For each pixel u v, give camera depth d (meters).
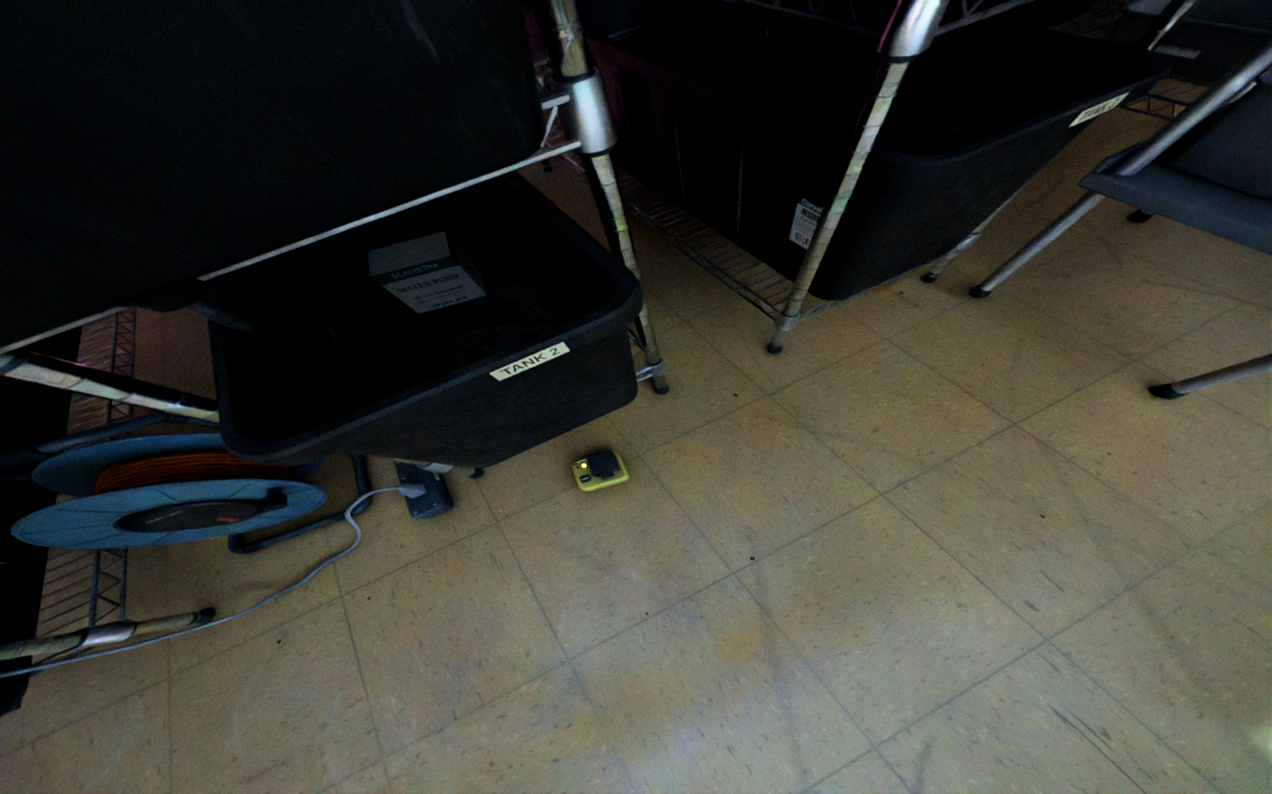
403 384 0.581
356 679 0.575
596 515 0.658
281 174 0.151
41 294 0.152
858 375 0.735
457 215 0.908
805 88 0.727
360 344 0.559
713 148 0.606
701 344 0.815
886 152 0.377
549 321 0.701
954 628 0.524
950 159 0.361
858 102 0.661
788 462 0.665
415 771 0.513
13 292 0.147
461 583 0.627
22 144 0.114
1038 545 0.561
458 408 0.361
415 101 0.148
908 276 0.843
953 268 0.840
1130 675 0.480
